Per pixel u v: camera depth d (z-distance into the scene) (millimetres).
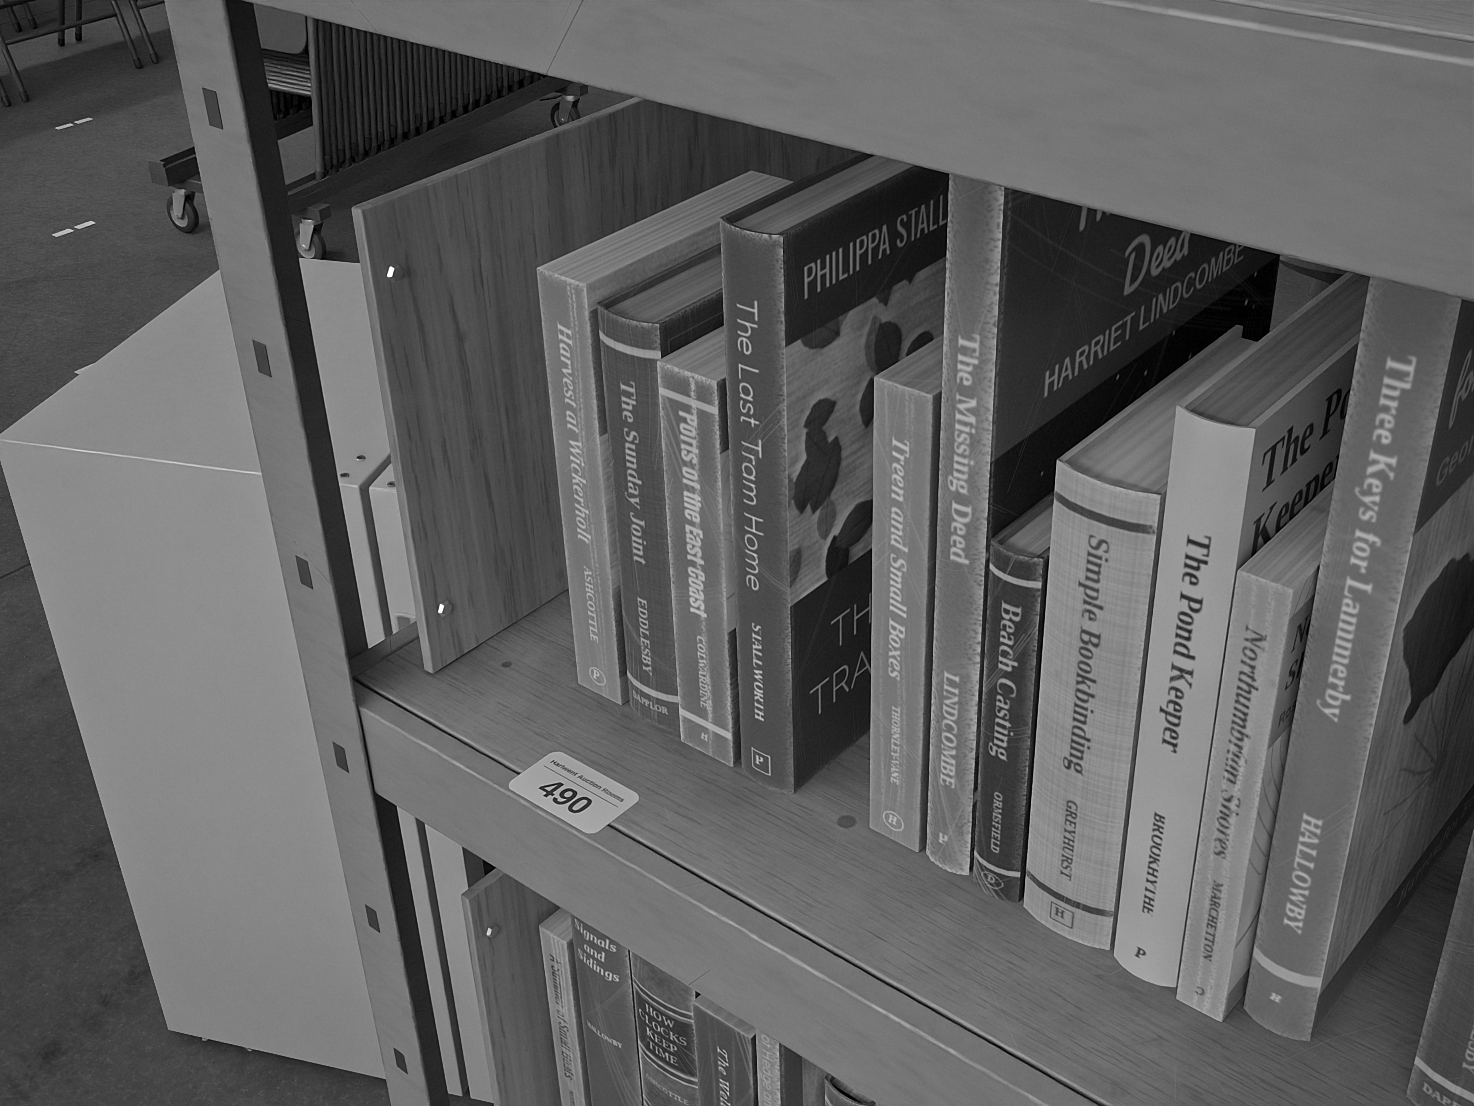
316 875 1933
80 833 2516
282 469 711
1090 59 394
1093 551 546
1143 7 381
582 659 761
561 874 711
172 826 1960
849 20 433
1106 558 544
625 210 779
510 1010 912
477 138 5010
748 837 683
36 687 2821
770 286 587
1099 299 588
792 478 628
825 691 697
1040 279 551
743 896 656
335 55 4123
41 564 1799
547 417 784
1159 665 548
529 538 801
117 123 5231
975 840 648
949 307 547
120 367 1851
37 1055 2166
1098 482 533
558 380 687
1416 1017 595
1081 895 618
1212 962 586
